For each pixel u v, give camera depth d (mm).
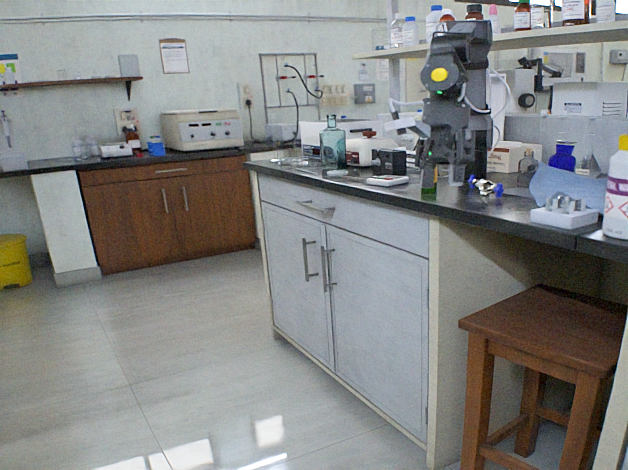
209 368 1922
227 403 1694
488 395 1123
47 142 3077
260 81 3577
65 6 2905
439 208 1035
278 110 3695
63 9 2905
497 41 1389
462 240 1139
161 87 3292
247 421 1593
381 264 1324
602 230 787
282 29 3546
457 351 1232
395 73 1986
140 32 3142
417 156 945
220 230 3211
